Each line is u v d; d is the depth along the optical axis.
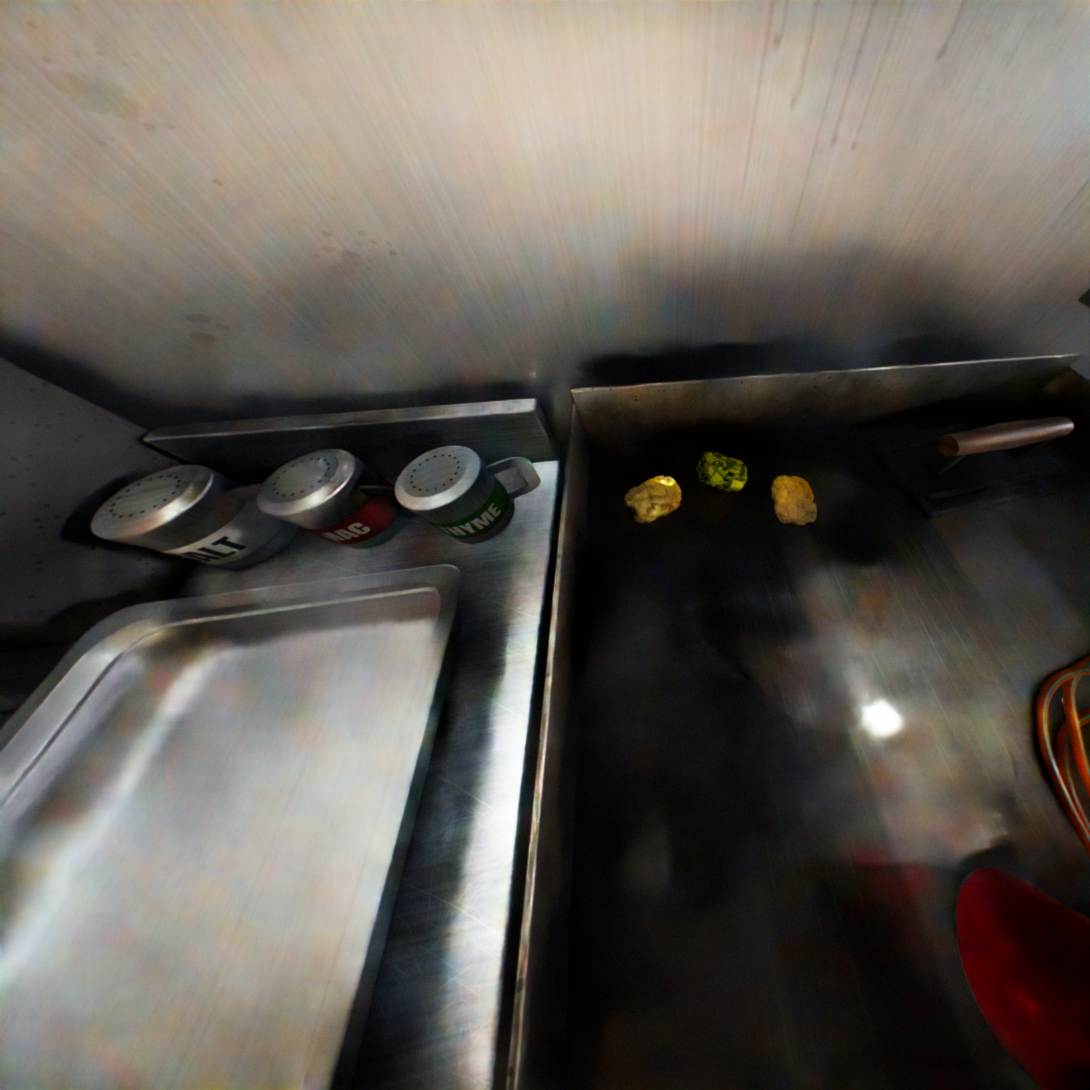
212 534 0.289
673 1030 0.160
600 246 0.269
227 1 0.158
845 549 0.317
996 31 0.205
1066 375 0.398
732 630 0.270
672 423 0.367
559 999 0.155
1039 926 0.149
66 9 0.154
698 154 0.231
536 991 0.134
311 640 0.290
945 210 0.287
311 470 0.290
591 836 0.198
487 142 0.210
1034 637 0.275
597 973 0.169
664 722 0.232
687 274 0.298
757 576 0.298
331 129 0.196
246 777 0.237
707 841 0.198
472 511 0.309
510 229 0.250
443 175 0.220
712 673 0.251
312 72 0.179
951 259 0.326
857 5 0.188
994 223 0.303
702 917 0.181
